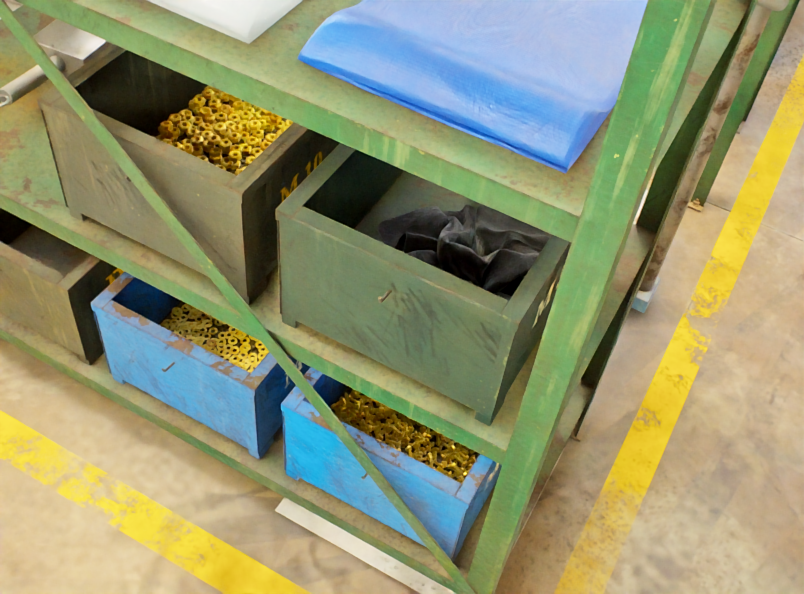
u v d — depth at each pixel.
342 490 1.402
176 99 1.378
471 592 1.352
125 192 1.162
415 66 0.864
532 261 1.202
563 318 0.885
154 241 1.204
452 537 1.326
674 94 0.674
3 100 1.354
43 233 1.731
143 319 1.394
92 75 1.161
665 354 1.850
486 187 0.831
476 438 1.100
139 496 1.554
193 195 1.094
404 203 1.313
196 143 1.321
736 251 2.061
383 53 0.873
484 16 0.985
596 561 1.546
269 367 1.356
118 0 0.954
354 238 1.011
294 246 1.061
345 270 1.043
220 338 1.594
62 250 1.708
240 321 1.193
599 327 1.222
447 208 1.314
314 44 0.894
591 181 0.763
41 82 1.393
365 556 1.518
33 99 1.427
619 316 1.496
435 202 1.320
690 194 1.672
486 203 0.844
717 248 2.062
